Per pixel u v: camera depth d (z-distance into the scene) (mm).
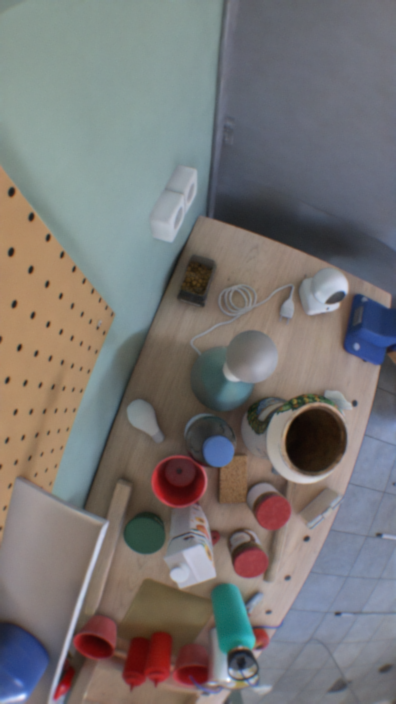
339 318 675
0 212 118
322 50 273
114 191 267
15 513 216
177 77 252
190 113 349
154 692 475
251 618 551
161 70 214
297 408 395
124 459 617
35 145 137
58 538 214
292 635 1252
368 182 517
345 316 676
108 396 533
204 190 673
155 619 547
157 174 352
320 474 371
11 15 54
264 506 497
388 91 287
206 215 818
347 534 1373
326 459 420
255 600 549
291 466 373
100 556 545
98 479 608
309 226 768
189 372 649
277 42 292
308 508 584
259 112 469
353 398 644
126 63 162
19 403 203
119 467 614
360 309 618
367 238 691
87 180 213
